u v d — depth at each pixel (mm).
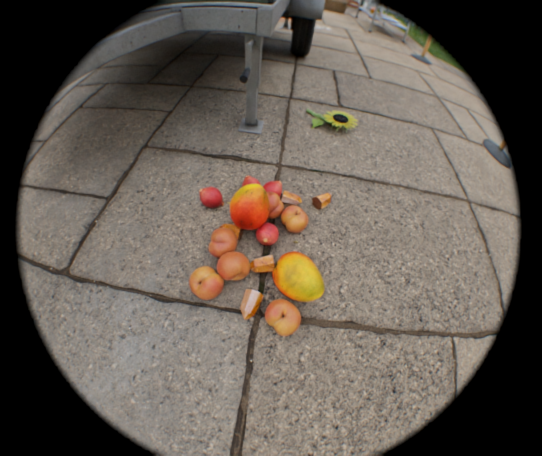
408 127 1195
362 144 1045
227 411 458
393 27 3424
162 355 508
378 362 537
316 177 888
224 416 451
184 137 961
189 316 566
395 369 529
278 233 676
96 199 742
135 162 861
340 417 465
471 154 1137
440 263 715
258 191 594
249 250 685
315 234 738
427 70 1969
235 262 563
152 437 405
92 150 880
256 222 627
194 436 421
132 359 494
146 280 606
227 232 614
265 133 1020
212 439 422
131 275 609
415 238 764
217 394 475
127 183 791
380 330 587
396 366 533
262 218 629
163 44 1675
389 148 1052
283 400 480
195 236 696
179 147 921
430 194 901
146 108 1082
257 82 836
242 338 549
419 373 524
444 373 522
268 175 871
